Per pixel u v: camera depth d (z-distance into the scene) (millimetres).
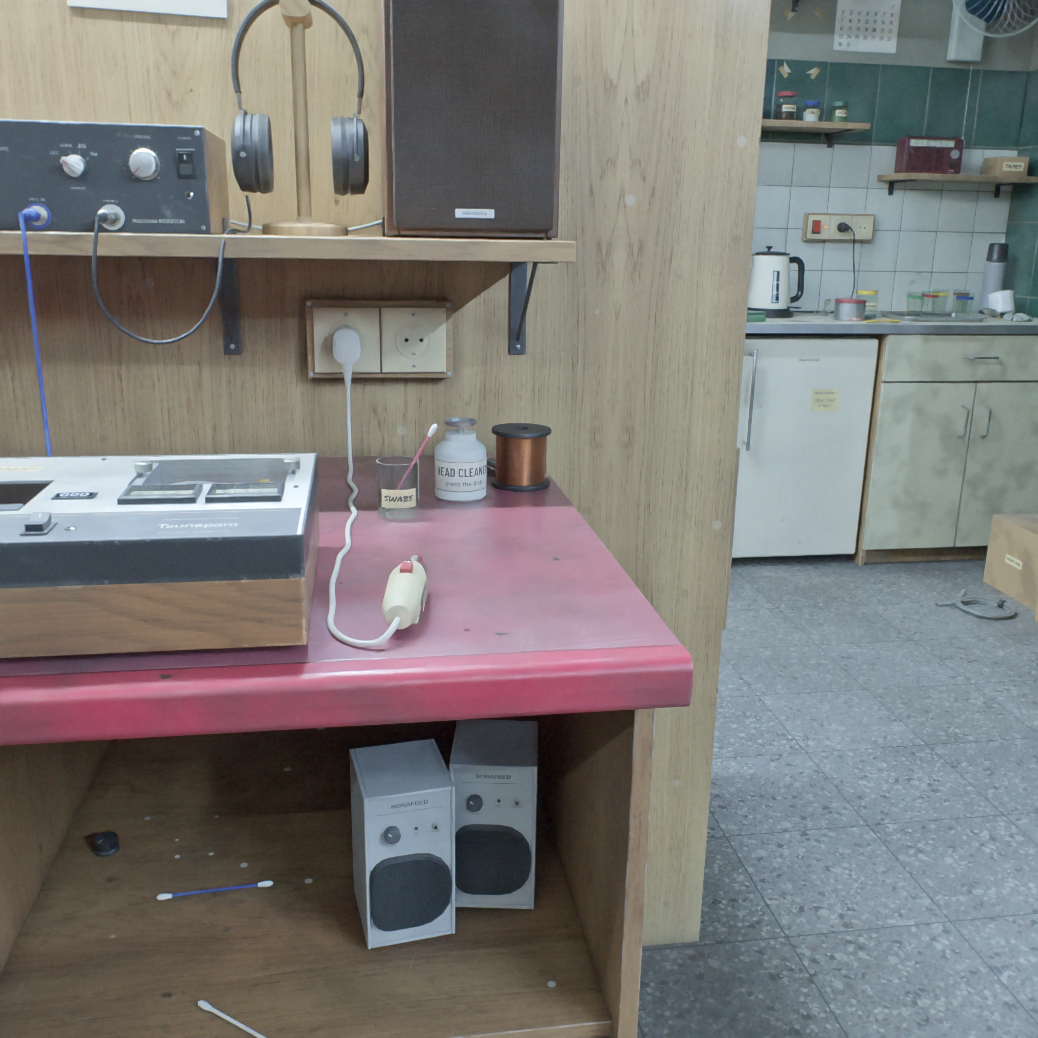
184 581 714
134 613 715
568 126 1320
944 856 1960
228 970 974
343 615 823
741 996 1590
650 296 1398
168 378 1328
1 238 1007
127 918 1043
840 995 1596
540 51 1071
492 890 1051
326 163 1286
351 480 1259
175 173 1029
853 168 3795
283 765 1344
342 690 713
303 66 1119
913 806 2130
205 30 1224
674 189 1363
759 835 2017
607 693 747
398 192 1087
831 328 3379
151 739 1405
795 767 2277
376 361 1329
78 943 1006
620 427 1443
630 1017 897
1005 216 3941
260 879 1110
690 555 1515
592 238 1364
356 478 1270
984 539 3707
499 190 1103
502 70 1070
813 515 3602
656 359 1424
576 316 1389
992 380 3538
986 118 3827
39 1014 915
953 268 3965
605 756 919
